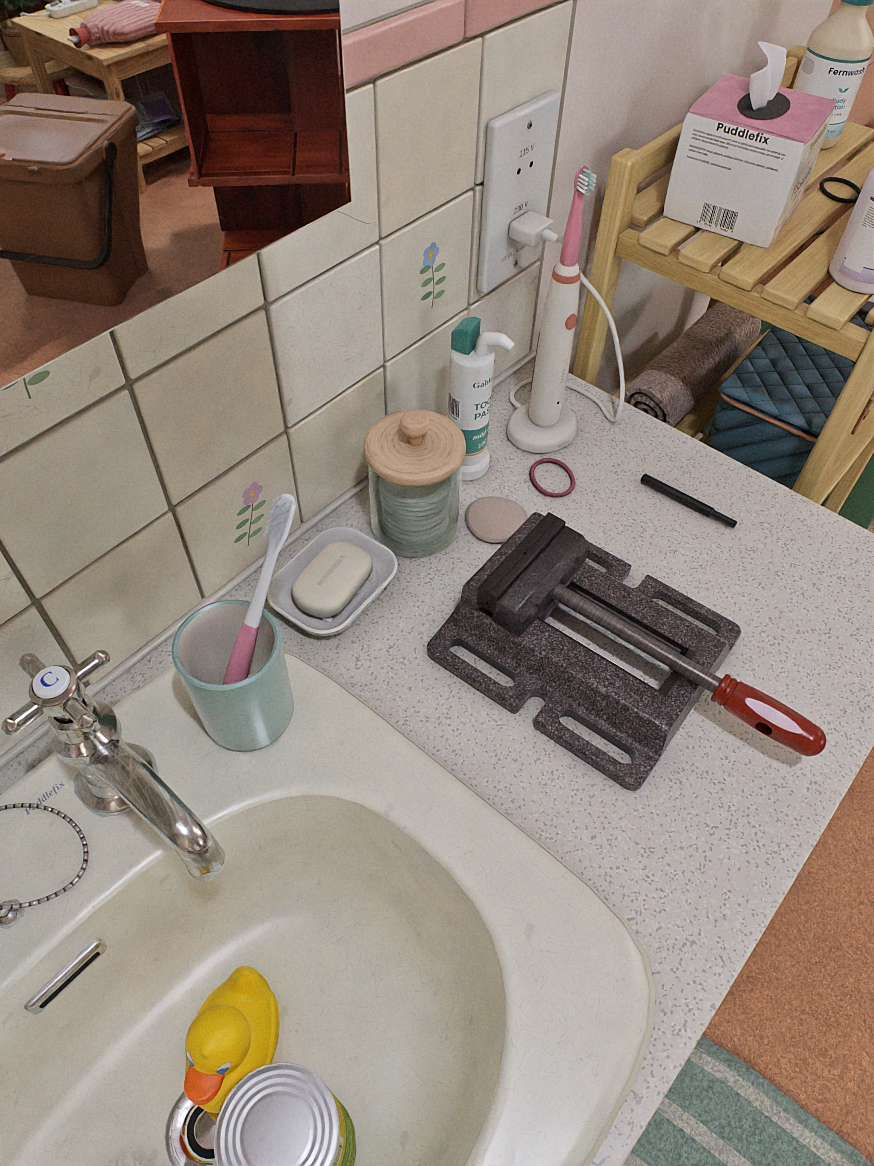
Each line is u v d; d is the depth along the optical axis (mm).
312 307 603
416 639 684
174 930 617
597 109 767
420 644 681
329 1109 493
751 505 784
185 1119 575
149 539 602
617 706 614
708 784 608
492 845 564
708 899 556
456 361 698
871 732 636
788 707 589
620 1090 479
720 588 721
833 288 757
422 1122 568
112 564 586
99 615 604
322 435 698
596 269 869
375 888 646
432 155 613
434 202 645
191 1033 536
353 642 681
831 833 1482
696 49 848
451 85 588
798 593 719
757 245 797
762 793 604
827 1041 1273
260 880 648
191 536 637
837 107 891
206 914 634
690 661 615
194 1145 565
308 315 604
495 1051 510
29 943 519
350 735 613
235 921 648
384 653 675
